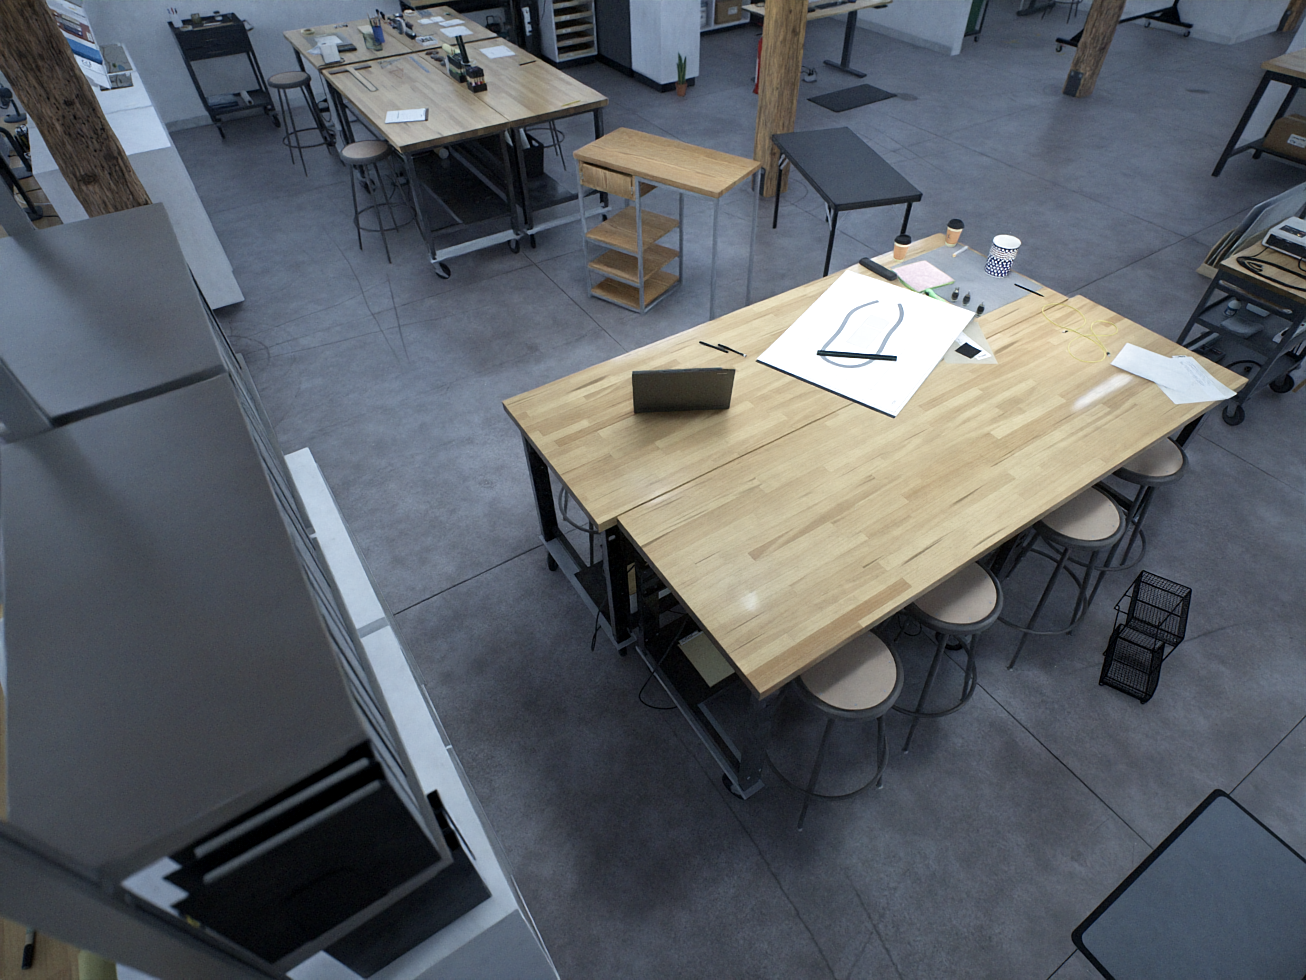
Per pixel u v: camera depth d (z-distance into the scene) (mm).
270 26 7316
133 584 980
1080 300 3255
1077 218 5889
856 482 2477
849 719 2143
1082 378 2863
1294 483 3800
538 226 5532
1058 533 2612
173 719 844
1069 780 2734
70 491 1103
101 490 1104
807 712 2934
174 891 1491
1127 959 2326
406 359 4633
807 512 2383
